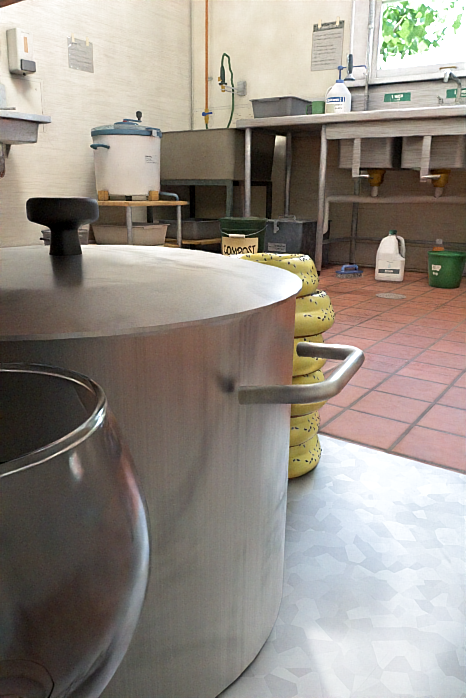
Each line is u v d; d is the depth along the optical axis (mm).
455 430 1196
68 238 297
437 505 458
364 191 3669
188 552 240
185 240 3873
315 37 3612
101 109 3594
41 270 256
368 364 1647
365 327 2096
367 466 522
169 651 248
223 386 231
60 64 3283
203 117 4255
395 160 3050
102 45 3507
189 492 232
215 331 221
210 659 266
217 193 4342
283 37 3738
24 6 3027
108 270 260
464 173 3291
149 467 218
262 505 275
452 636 321
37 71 3168
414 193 3486
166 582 237
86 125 3520
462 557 392
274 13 3734
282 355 270
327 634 322
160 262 290
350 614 338
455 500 465
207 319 213
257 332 242
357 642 316
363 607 344
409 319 2238
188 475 229
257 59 3886
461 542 409
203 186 4403
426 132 2778
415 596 353
